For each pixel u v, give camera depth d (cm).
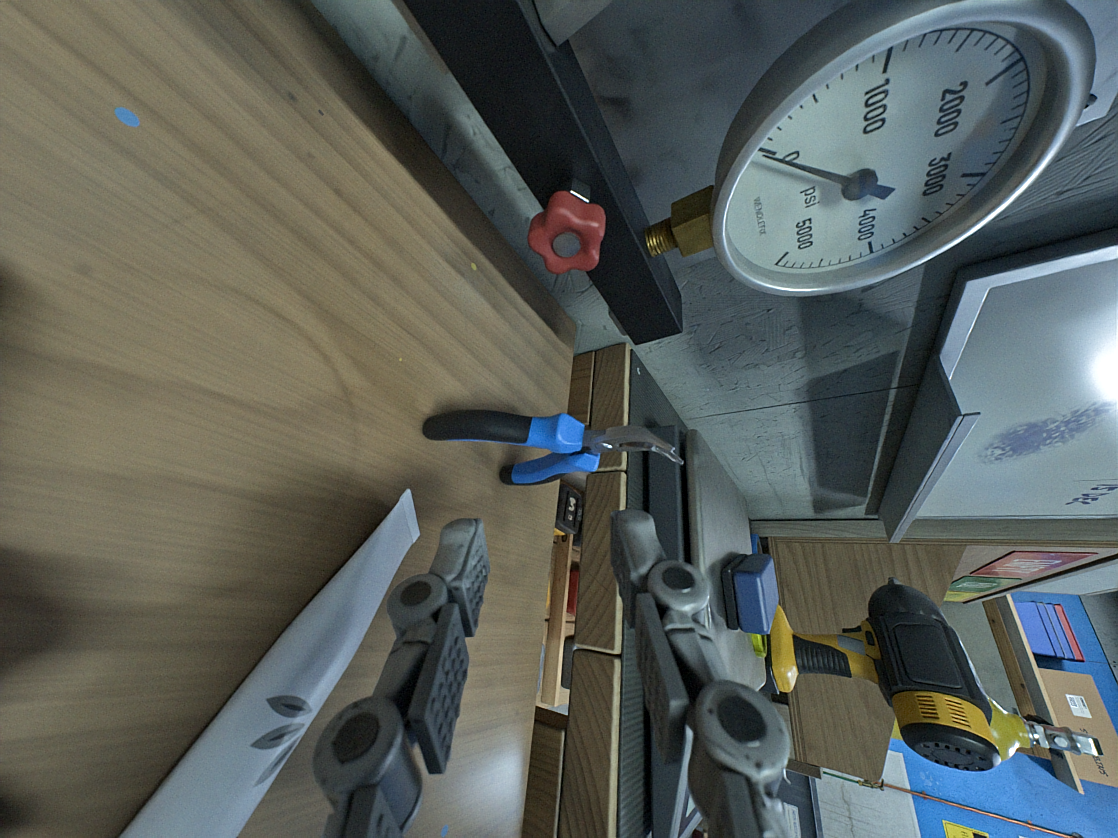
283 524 14.2
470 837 18.9
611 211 16.9
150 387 11.8
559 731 26.6
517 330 28.9
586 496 33.5
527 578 25.5
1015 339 31.2
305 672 12.0
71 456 10.3
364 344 18.1
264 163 15.6
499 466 24.9
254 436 13.9
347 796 6.2
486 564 13.1
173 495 11.9
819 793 275.0
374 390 18.2
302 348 15.7
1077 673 222.9
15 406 9.7
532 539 26.6
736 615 32.2
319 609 13.1
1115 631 236.4
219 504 12.8
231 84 15.0
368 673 16.0
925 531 77.2
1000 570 87.8
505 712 22.0
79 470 10.4
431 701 7.6
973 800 239.0
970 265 26.7
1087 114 18.7
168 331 12.4
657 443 15.4
